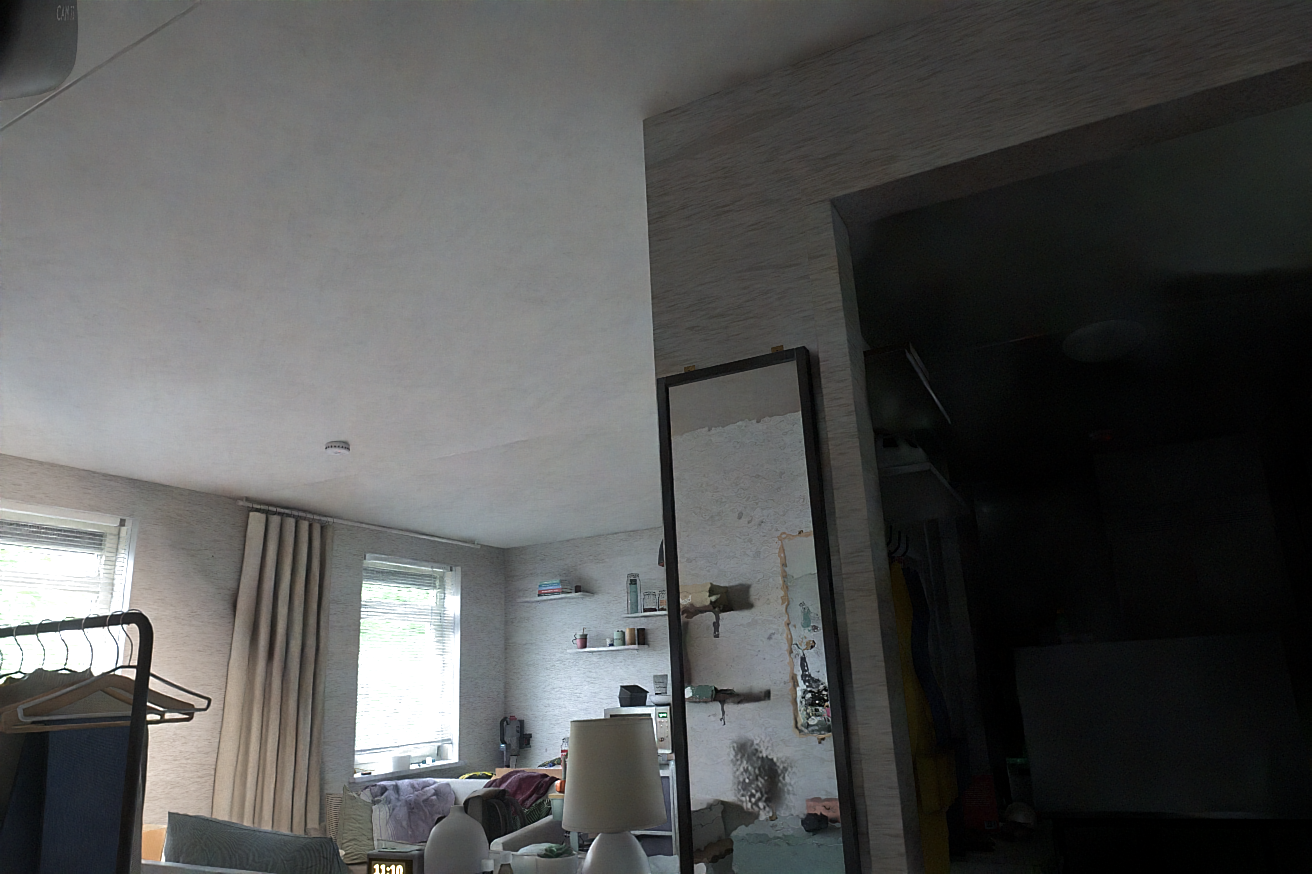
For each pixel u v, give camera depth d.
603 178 1.894
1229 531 4.319
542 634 6.543
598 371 3.073
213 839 2.030
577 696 6.277
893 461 2.073
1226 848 4.025
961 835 2.061
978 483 5.292
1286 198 2.098
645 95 1.630
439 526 5.846
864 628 1.263
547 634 6.522
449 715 6.115
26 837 1.546
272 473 4.256
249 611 4.561
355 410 3.367
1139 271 2.471
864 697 1.240
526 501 5.182
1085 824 3.092
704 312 1.529
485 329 2.665
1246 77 1.185
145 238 2.038
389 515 5.404
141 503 4.246
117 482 4.153
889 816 1.187
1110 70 1.286
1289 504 3.923
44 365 2.767
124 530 4.254
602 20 1.437
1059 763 3.162
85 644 3.944
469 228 2.074
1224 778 2.923
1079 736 3.153
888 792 1.194
